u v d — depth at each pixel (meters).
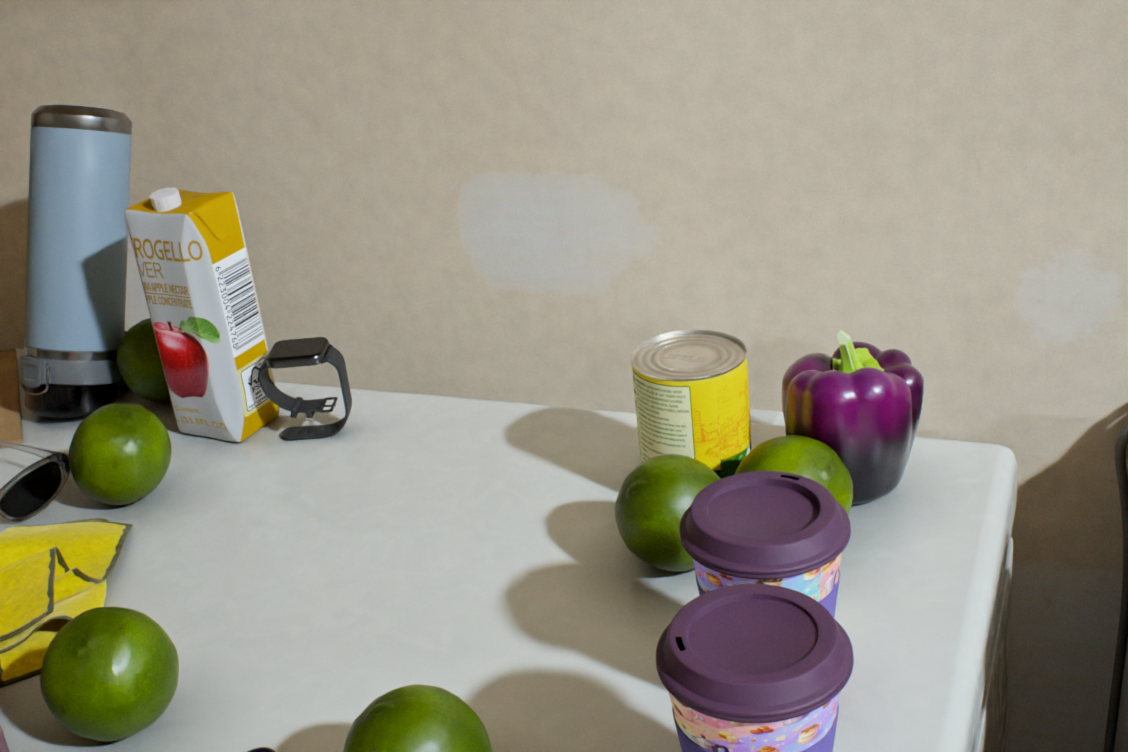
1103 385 0.998
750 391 1.113
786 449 0.809
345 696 0.755
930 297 1.020
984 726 0.790
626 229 1.094
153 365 1.099
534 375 1.189
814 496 0.674
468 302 1.183
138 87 1.220
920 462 0.919
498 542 0.884
